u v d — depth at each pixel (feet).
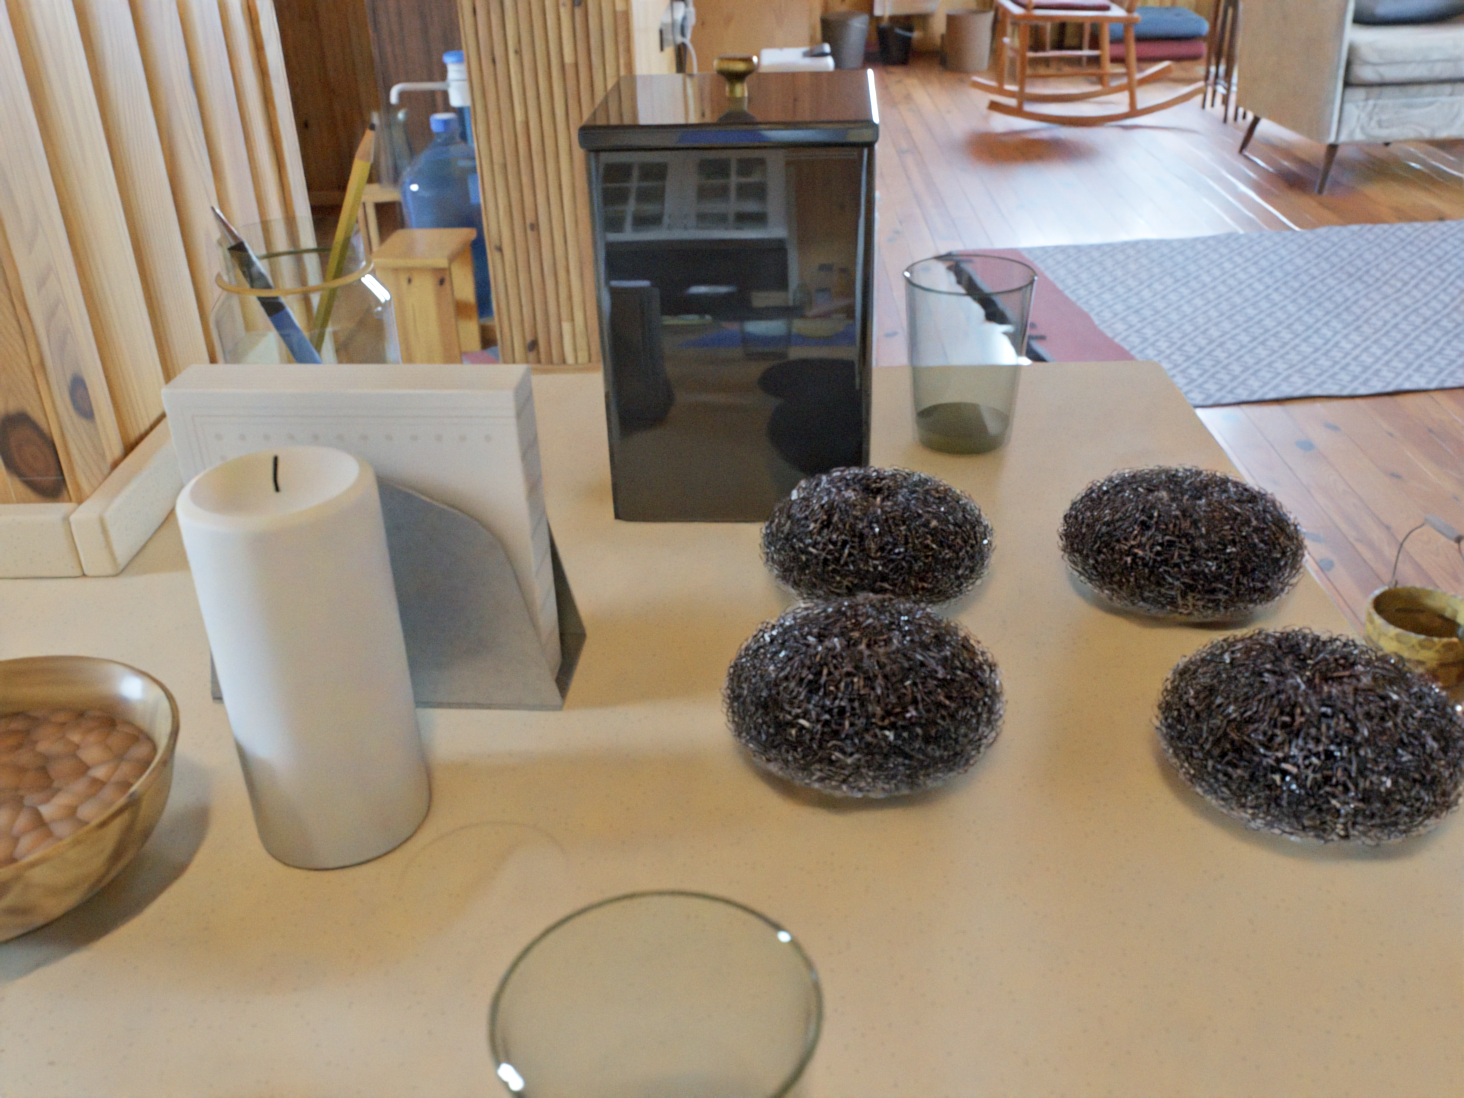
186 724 1.598
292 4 14.753
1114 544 1.710
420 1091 1.126
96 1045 1.180
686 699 1.611
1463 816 1.386
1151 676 1.623
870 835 1.389
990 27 21.927
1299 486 8.619
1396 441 9.168
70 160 1.933
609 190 1.777
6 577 1.918
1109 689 1.603
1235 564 1.661
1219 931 1.257
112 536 1.895
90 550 1.894
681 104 1.846
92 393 1.980
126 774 1.335
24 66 1.837
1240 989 1.195
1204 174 15.732
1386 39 13.913
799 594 1.771
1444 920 1.260
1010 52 23.734
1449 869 1.319
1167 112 18.856
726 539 1.961
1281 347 10.728
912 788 1.392
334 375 1.478
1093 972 1.218
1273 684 1.380
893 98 20.397
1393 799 1.294
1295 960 1.223
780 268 1.812
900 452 2.206
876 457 2.192
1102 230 13.834
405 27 12.096
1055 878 1.325
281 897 1.335
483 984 1.228
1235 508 1.716
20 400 1.841
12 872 1.156
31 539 1.887
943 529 1.741
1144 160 16.424
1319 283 12.096
